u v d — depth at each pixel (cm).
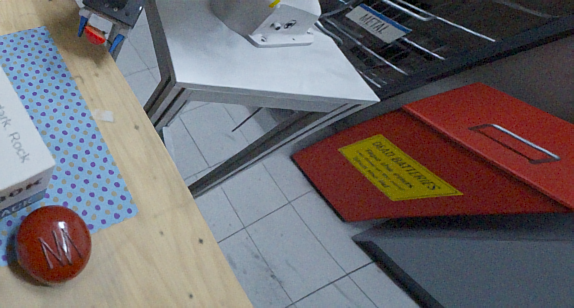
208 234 37.4
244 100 50.7
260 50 52.5
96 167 42.3
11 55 52.4
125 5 44.9
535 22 98.9
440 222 107.6
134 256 36.0
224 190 129.4
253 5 50.1
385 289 109.6
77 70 51.3
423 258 100.9
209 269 35.0
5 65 51.2
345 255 115.1
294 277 109.8
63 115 46.5
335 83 49.1
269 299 105.5
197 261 35.6
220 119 150.0
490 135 91.0
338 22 107.0
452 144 91.1
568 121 99.5
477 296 94.6
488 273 91.3
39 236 32.7
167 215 38.8
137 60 168.7
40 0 60.4
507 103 98.4
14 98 33.0
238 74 49.0
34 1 60.2
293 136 60.3
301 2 47.7
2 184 27.9
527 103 103.4
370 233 115.9
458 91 100.7
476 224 99.7
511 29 101.9
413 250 102.3
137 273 34.9
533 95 102.2
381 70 127.5
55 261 31.3
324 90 48.1
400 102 125.1
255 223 121.2
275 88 47.8
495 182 87.5
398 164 101.8
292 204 126.0
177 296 33.4
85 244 32.9
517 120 94.6
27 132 30.9
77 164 42.4
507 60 103.8
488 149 88.1
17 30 55.7
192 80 47.7
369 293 108.4
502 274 89.5
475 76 109.0
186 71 48.7
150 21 60.6
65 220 33.8
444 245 96.1
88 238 33.6
